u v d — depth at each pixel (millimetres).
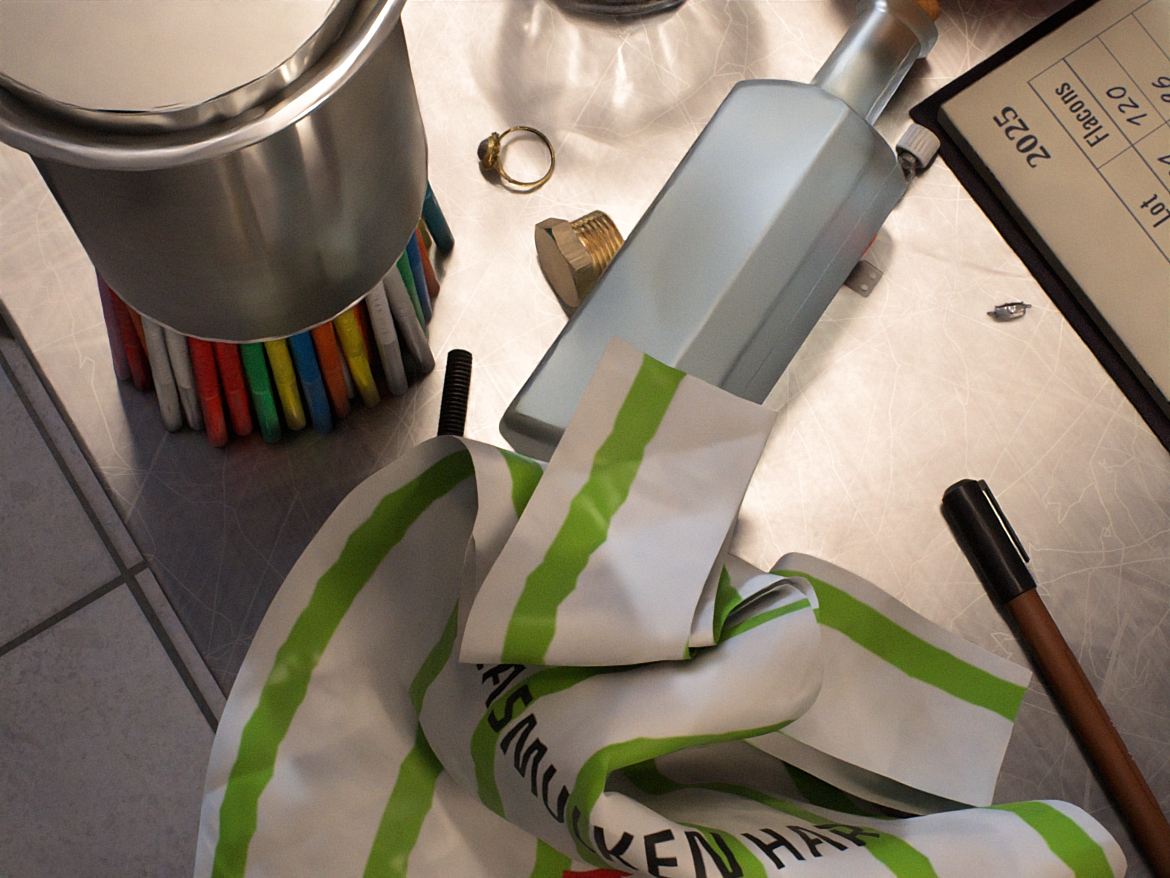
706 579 714
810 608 695
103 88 549
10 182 822
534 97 828
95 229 636
